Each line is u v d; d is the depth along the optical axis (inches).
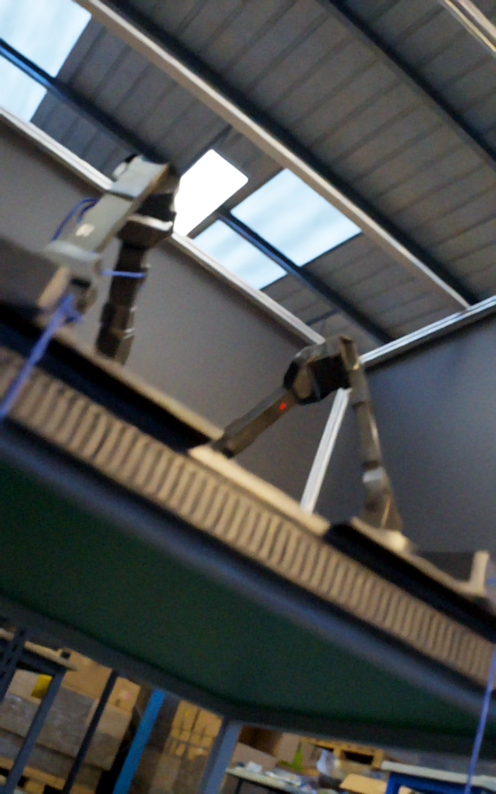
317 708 55.48
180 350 79.41
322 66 219.78
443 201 248.69
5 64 273.88
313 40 212.55
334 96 228.01
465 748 45.84
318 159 254.33
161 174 40.14
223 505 25.80
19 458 23.96
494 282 273.26
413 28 197.18
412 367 81.60
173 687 66.67
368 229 72.21
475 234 256.03
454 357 75.91
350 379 46.13
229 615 38.68
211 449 46.83
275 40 217.56
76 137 291.92
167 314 79.73
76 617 56.93
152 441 27.05
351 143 242.28
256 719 65.56
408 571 31.70
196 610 40.29
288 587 27.61
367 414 44.05
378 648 29.76
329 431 86.46
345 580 27.77
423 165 239.31
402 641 28.80
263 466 81.31
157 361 77.46
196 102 253.00
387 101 221.84
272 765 215.75
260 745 226.23
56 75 264.73
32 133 75.00
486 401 67.61
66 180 77.18
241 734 228.43
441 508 64.51
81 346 24.87
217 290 84.39
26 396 22.83
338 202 70.57
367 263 292.72
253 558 26.05
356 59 212.77
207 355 81.18
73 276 33.06
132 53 242.64
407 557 30.48
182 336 80.04
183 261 82.84
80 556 38.93
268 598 27.85
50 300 24.82
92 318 74.57
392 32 200.16
